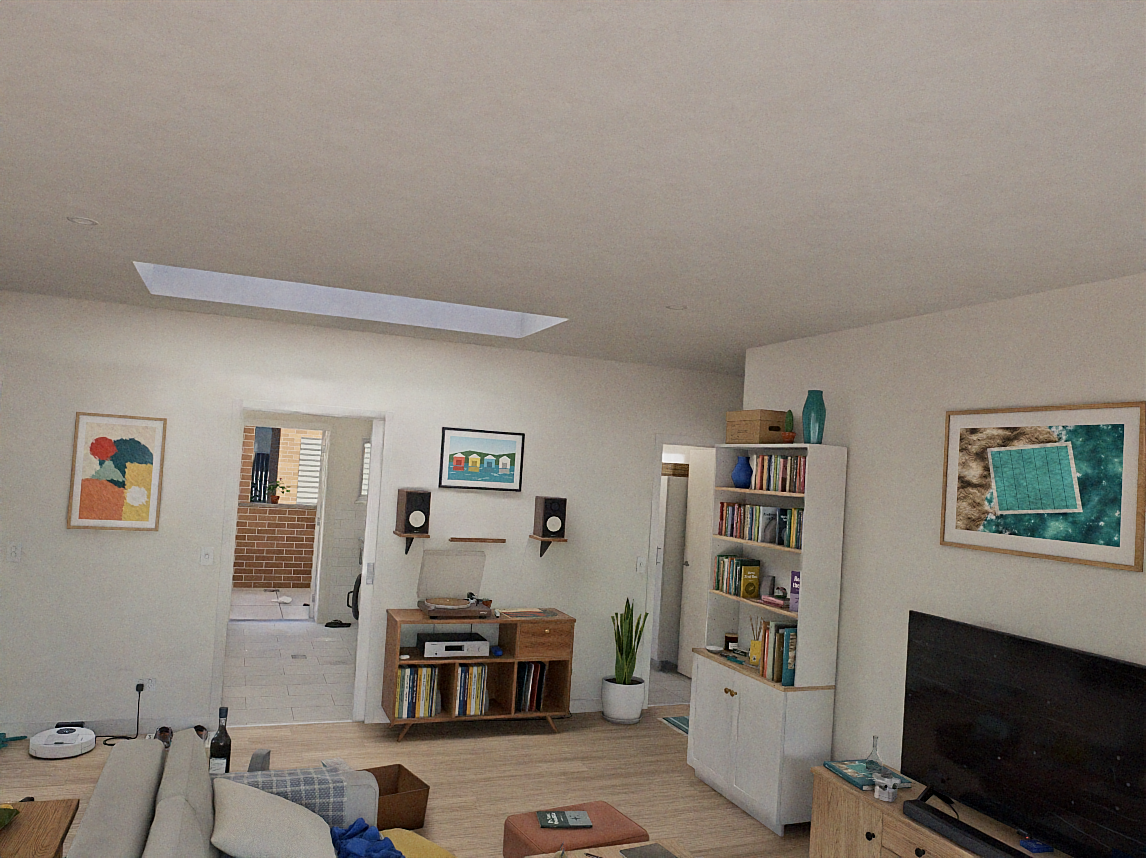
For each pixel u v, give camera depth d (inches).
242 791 105.32
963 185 87.94
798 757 164.76
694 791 185.35
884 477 160.79
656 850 117.42
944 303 143.96
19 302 190.57
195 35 65.84
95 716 195.15
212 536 205.44
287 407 211.99
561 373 240.74
